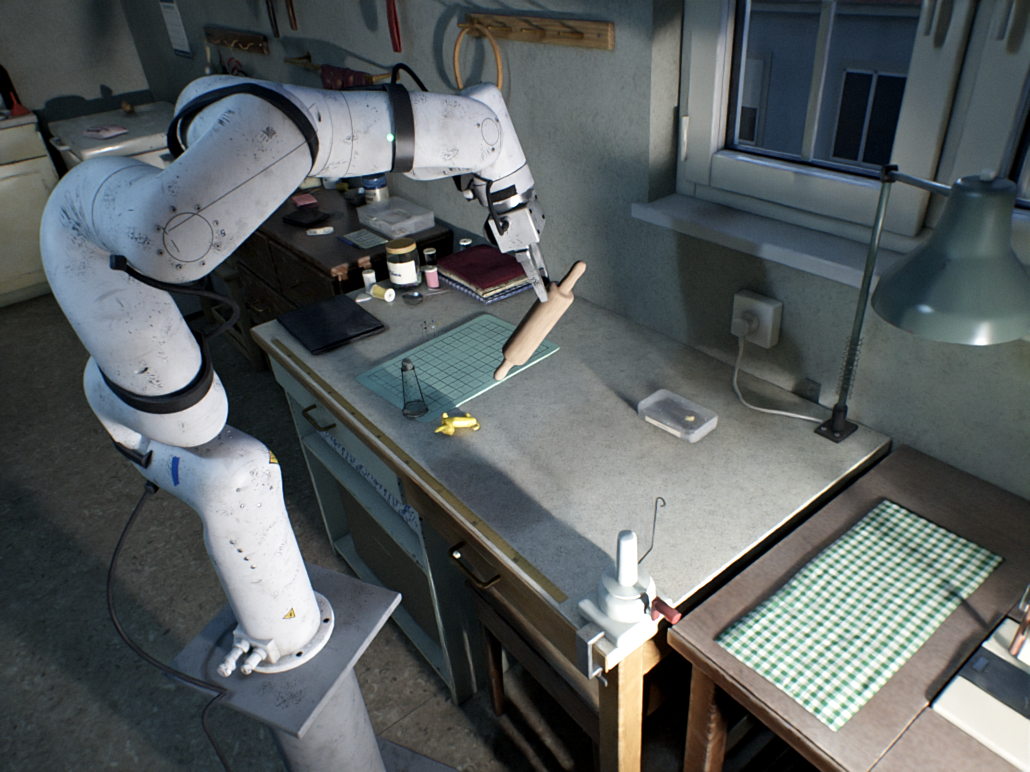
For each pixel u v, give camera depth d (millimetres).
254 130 586
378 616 956
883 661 850
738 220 1308
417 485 1191
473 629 1609
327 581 1015
